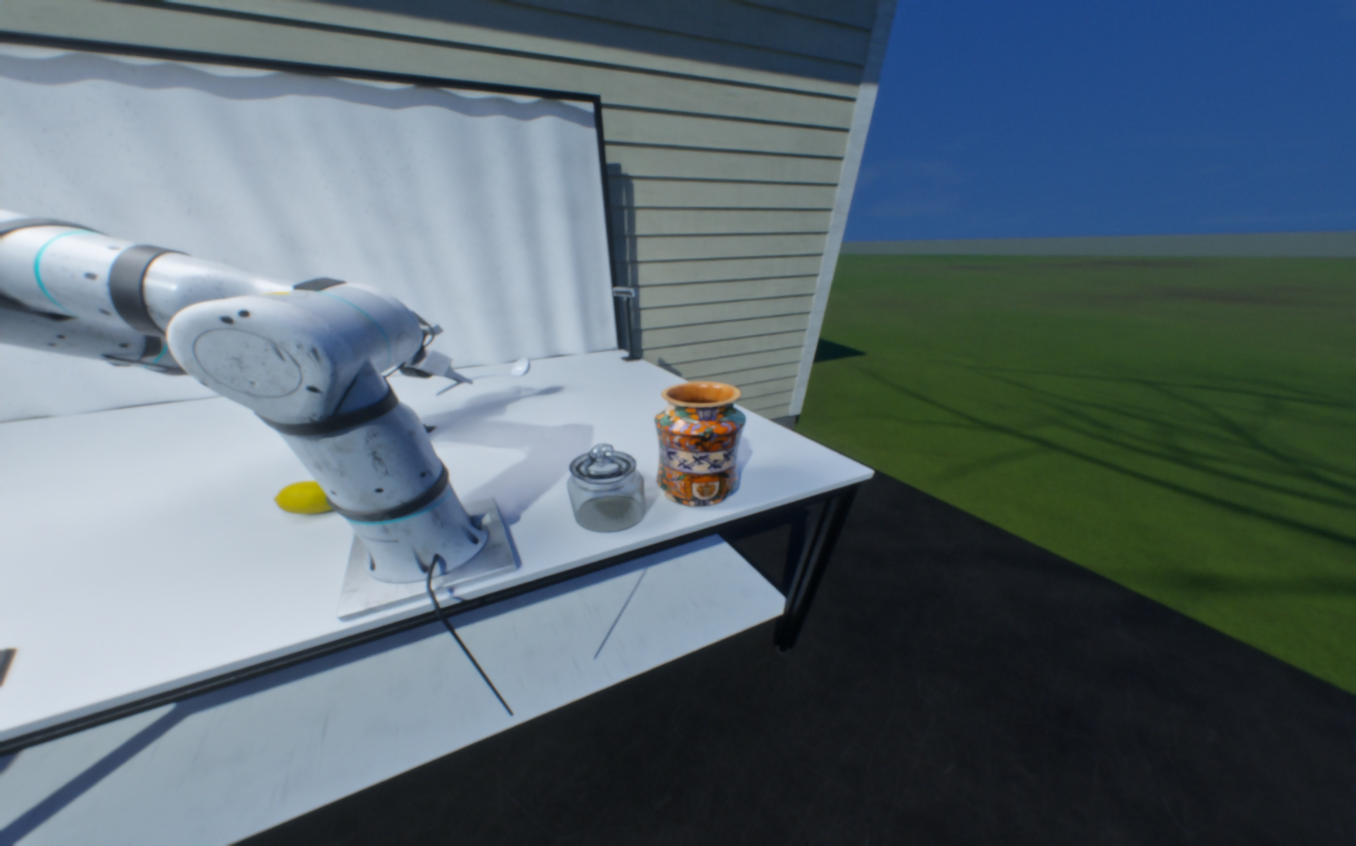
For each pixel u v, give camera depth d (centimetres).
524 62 120.2
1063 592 145.9
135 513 70.6
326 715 92.9
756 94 149.6
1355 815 88.8
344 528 65.4
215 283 38.5
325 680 100.5
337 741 87.9
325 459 41.2
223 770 83.4
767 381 238.9
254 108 98.6
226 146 99.8
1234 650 124.3
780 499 70.2
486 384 133.1
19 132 87.4
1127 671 119.1
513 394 123.3
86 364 112.9
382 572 52.6
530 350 159.8
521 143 122.3
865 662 123.5
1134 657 123.0
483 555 57.0
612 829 89.5
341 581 54.9
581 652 105.8
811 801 93.2
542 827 90.1
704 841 87.4
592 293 156.8
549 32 118.5
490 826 90.5
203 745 87.8
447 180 119.6
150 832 74.7
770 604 118.5
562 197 133.5
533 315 152.2
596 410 109.8
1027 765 98.6
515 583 55.5
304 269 119.4
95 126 91.2
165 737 89.4
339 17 101.8
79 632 48.4
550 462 83.9
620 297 173.2
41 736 41.8
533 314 152.0
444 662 104.2
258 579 55.6
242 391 34.8
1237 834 86.5
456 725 90.3
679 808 92.6
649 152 146.6
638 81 133.5
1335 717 106.7
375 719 91.9
